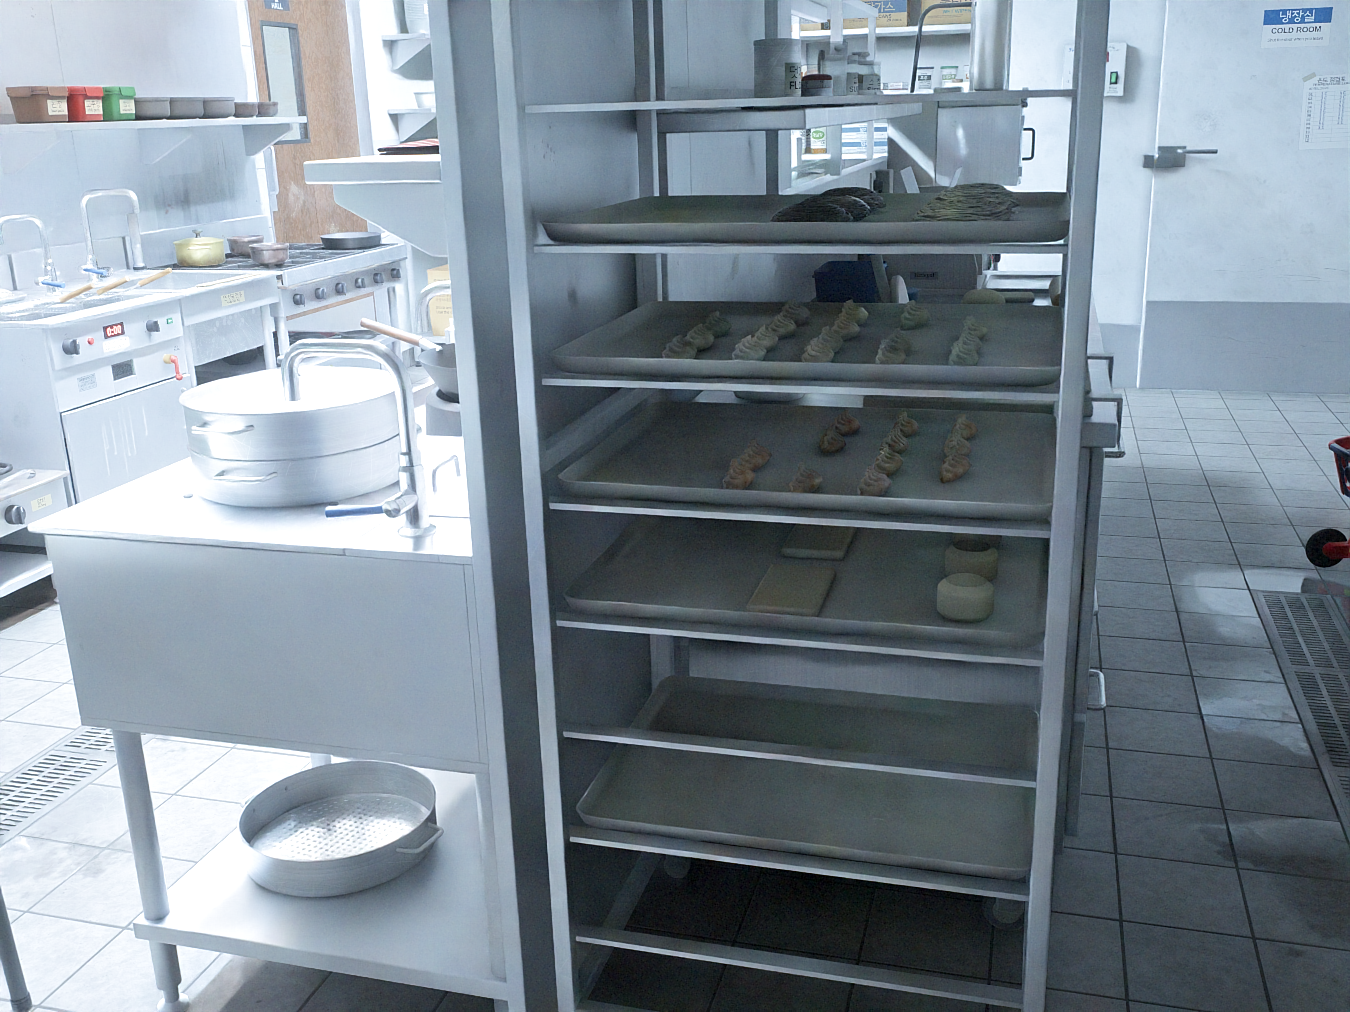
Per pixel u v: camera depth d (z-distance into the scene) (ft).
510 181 4.709
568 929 5.641
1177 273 18.796
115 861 7.856
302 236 19.791
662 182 6.561
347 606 5.377
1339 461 11.500
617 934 5.743
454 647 5.293
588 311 6.022
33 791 8.720
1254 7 17.547
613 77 6.187
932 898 7.254
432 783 7.088
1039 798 4.856
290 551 5.382
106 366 12.388
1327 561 12.094
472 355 4.848
